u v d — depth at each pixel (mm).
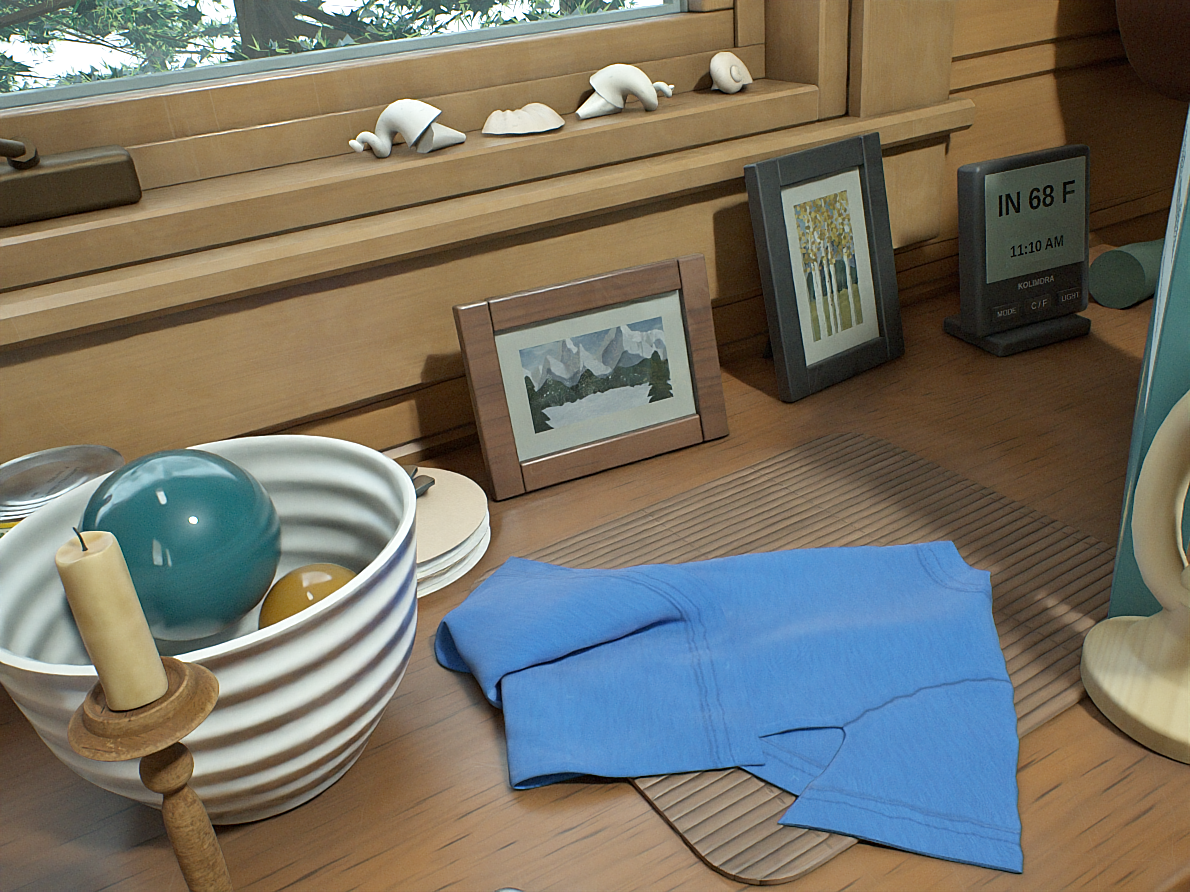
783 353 731
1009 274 781
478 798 432
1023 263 783
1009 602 515
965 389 744
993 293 781
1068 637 488
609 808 422
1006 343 783
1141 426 482
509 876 396
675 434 688
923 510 598
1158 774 414
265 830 426
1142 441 446
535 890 389
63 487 496
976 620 485
